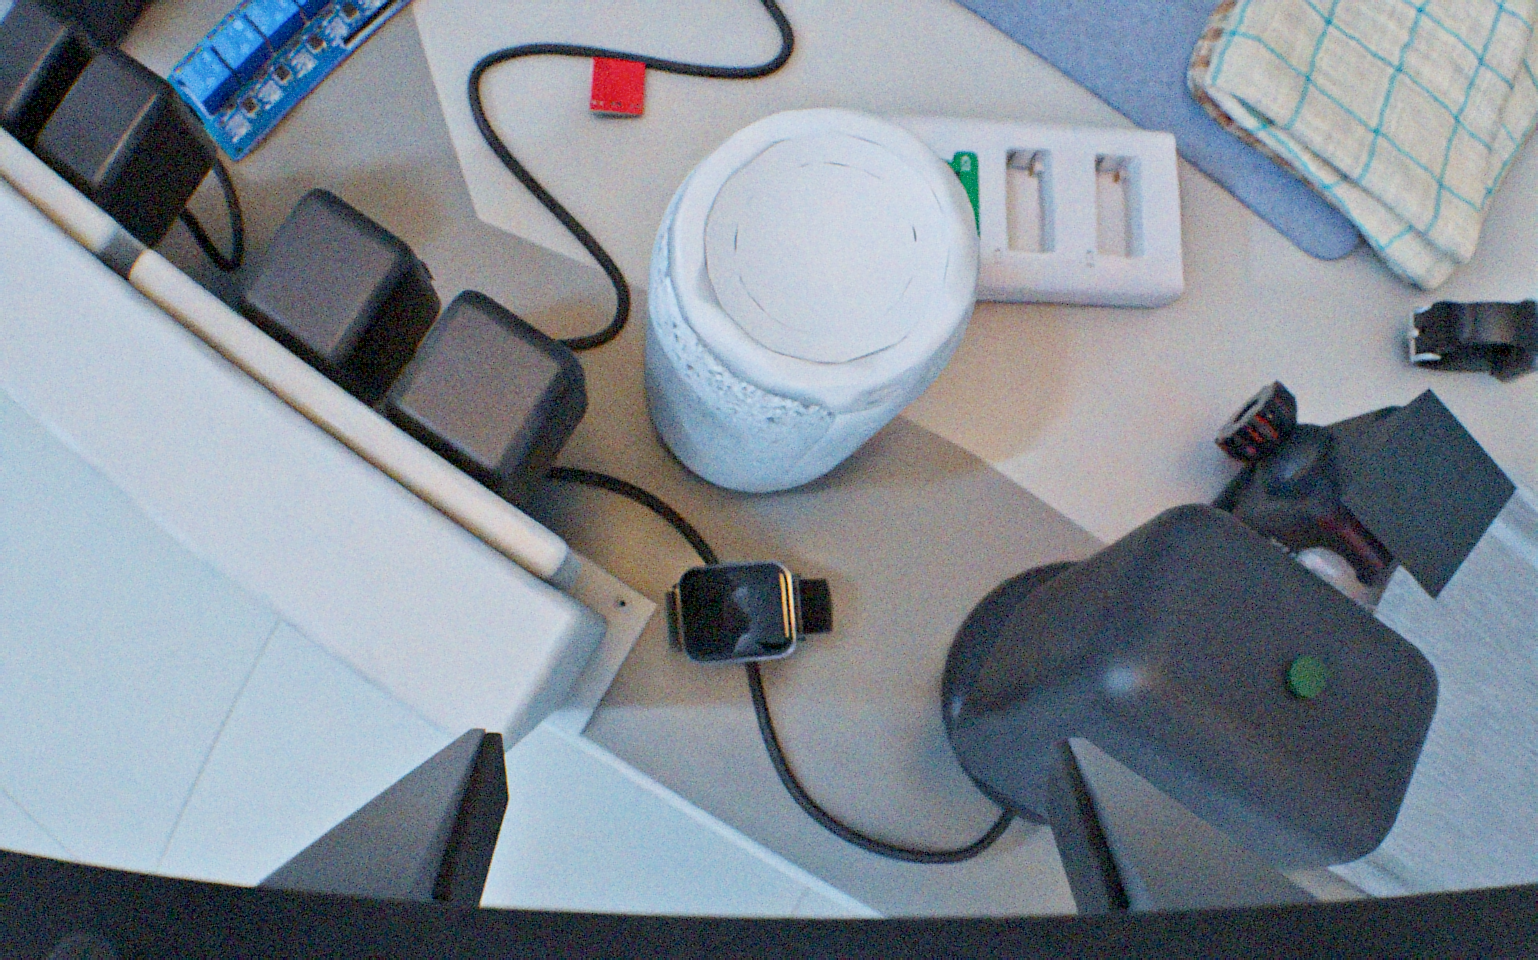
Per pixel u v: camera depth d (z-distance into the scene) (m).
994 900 0.458
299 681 1.229
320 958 0.076
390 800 0.127
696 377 0.287
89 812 1.149
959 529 0.460
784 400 0.280
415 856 0.117
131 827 1.164
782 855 0.440
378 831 0.120
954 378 0.462
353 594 0.234
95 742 1.156
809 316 0.278
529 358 0.270
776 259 0.277
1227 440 0.424
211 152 0.290
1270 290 0.494
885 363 0.278
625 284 0.430
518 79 0.426
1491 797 0.509
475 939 0.081
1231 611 0.317
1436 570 0.381
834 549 0.449
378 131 0.412
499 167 0.424
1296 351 0.496
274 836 1.212
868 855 0.447
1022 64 0.474
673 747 0.432
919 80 0.463
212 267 0.394
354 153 0.409
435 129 0.418
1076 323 0.474
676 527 0.432
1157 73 0.483
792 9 0.452
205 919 0.077
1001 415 0.466
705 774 0.435
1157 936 0.090
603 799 1.309
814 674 0.446
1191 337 0.485
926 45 0.465
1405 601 0.501
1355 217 0.477
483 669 0.240
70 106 0.239
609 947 0.083
